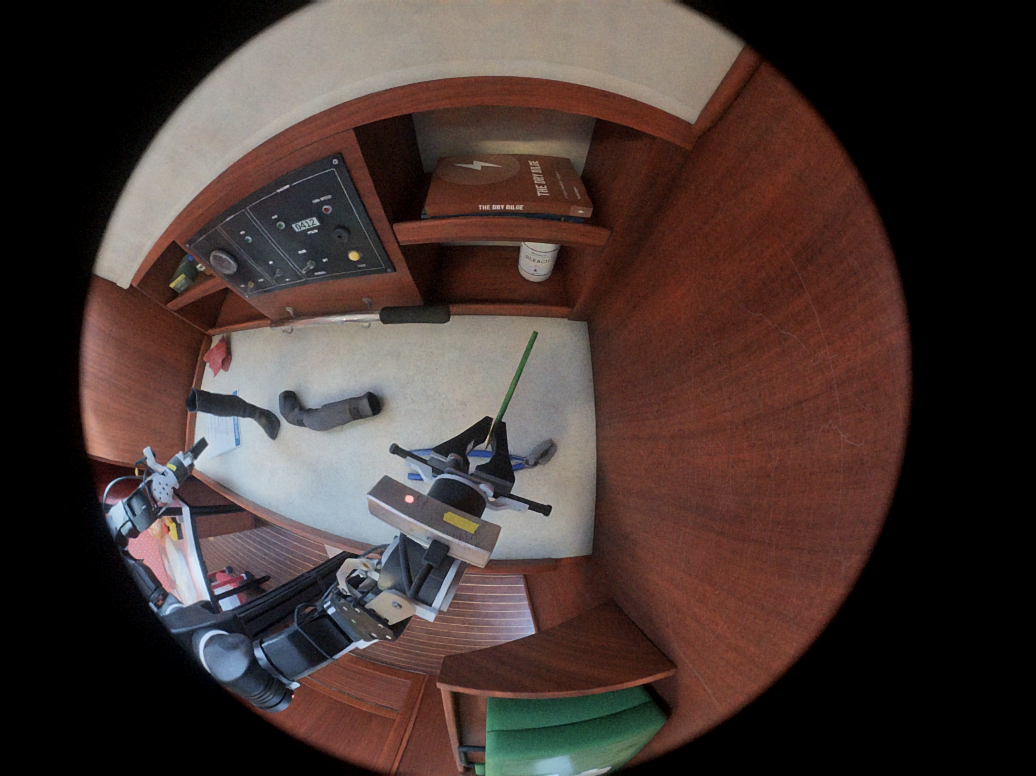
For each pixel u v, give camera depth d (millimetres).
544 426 418
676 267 195
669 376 220
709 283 152
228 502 853
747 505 99
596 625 186
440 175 268
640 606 178
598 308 414
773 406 93
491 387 436
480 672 122
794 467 68
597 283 353
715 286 145
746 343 119
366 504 374
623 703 66
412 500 151
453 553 138
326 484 380
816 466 51
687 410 188
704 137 97
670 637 109
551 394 433
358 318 395
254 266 257
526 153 294
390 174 217
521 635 923
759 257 94
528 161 281
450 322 470
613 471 333
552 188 259
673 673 70
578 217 267
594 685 88
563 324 470
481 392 433
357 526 361
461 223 256
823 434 50
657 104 89
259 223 186
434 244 456
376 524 364
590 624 191
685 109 81
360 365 445
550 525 370
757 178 69
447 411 424
